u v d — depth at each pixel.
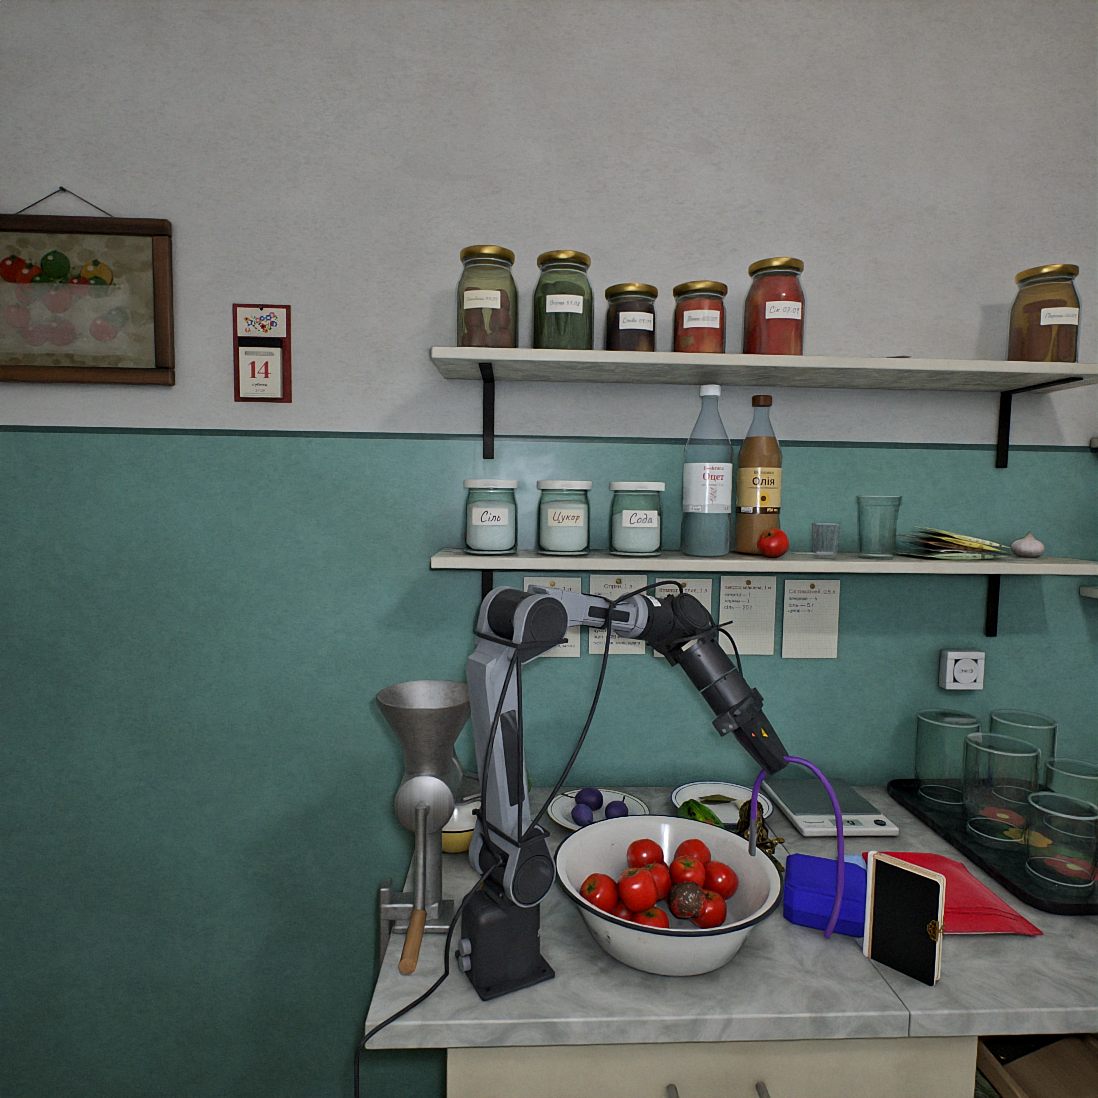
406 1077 1.375
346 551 1.292
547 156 1.256
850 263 1.295
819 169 1.280
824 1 1.258
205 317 1.249
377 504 1.288
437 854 0.900
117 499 1.266
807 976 0.818
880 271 1.299
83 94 1.212
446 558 1.100
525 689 1.327
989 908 0.934
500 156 1.252
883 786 1.366
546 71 1.245
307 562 1.290
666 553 1.236
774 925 0.915
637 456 1.304
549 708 1.332
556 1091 0.781
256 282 1.249
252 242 1.243
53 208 1.223
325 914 1.342
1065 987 0.806
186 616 1.287
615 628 0.868
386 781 1.328
